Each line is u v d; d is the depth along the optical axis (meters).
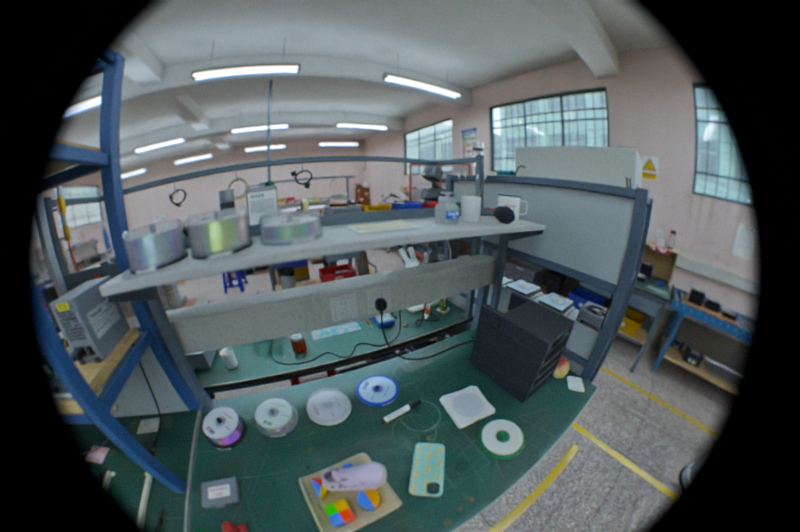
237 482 0.331
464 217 0.662
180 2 0.588
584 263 0.659
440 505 0.337
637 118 1.296
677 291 1.261
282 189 7.275
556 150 0.731
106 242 3.759
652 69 0.900
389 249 5.060
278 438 0.490
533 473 0.840
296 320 0.654
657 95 0.992
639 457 0.652
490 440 0.483
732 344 0.684
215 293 3.092
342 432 0.541
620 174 0.525
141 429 0.354
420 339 1.060
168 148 4.041
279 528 0.257
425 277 0.826
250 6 0.973
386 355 1.599
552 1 0.720
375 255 4.952
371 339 1.027
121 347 0.283
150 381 0.411
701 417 0.606
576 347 0.708
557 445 0.967
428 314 1.195
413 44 2.009
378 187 7.559
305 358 0.882
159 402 0.434
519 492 0.755
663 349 1.152
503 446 0.458
